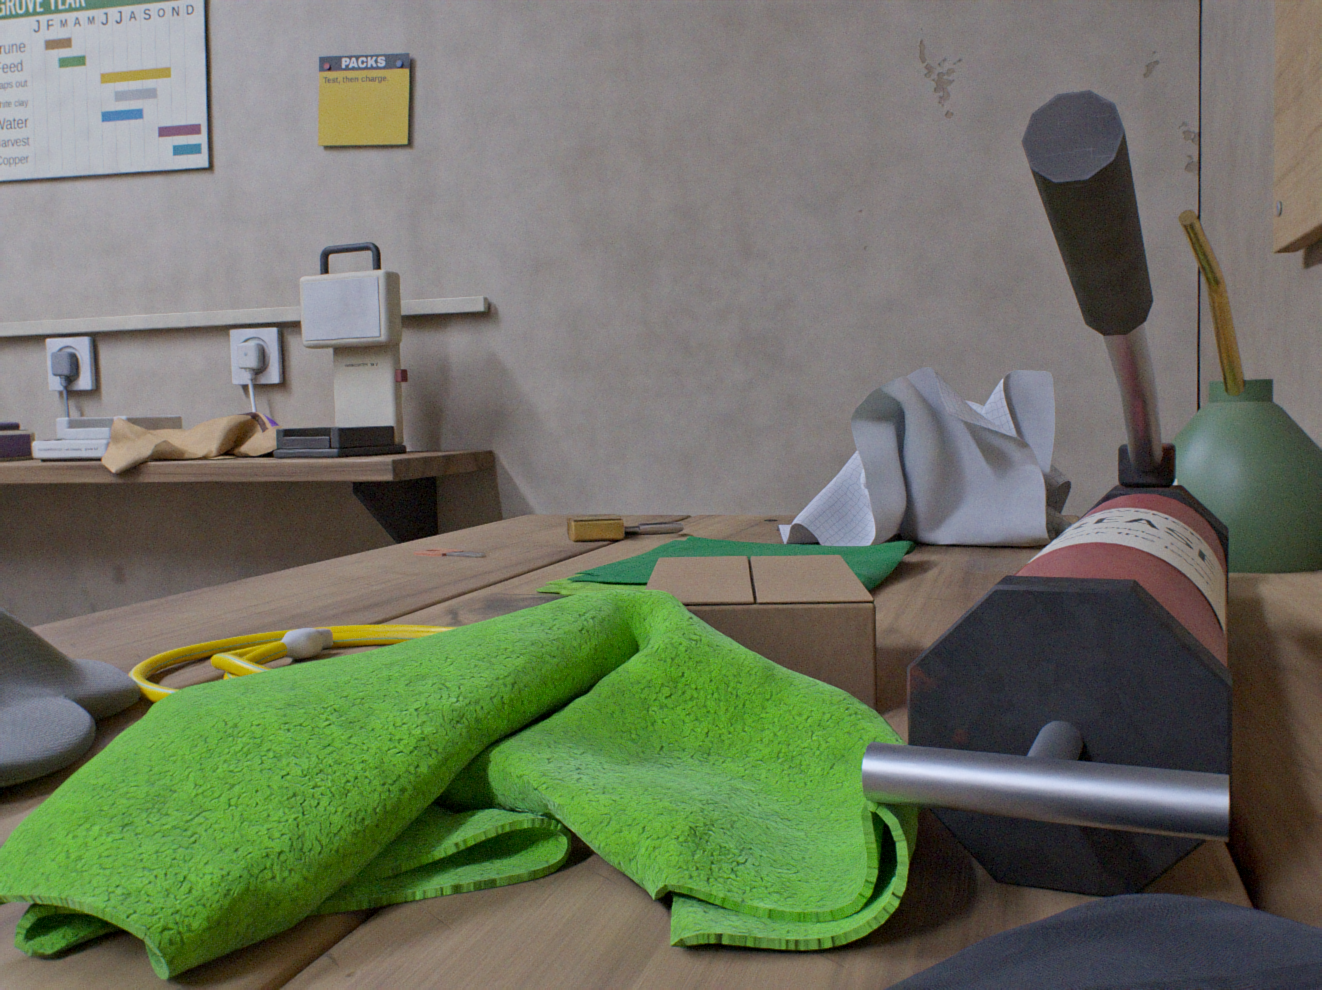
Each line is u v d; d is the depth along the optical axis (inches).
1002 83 61.40
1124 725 8.71
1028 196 61.44
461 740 9.86
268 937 8.34
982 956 6.35
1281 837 10.00
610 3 66.94
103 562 79.53
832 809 10.38
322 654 18.77
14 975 8.06
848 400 64.83
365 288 65.13
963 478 30.56
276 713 9.60
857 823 10.00
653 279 67.37
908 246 63.32
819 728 11.37
